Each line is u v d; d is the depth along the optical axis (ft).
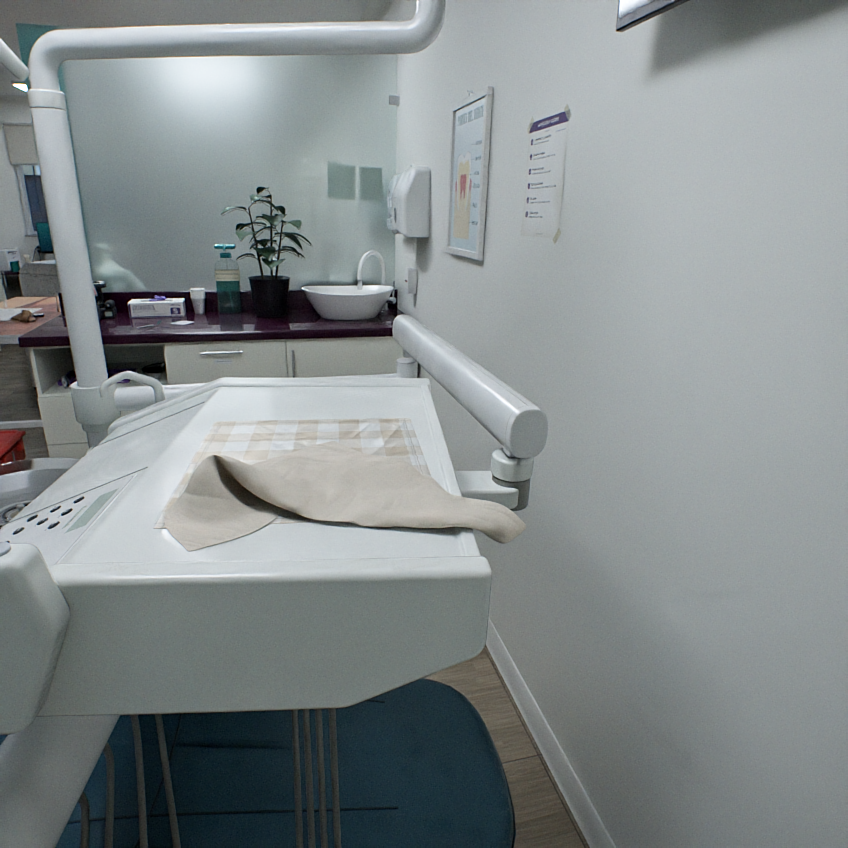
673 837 3.556
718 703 3.117
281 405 2.693
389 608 1.468
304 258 9.788
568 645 4.790
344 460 2.017
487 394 2.787
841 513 2.359
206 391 2.947
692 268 3.118
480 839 2.813
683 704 3.403
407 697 3.568
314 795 2.821
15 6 10.413
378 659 1.522
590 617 4.413
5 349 19.383
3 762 1.838
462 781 3.096
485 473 2.826
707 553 3.141
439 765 3.152
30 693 1.359
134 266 9.178
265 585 1.417
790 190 2.494
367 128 9.346
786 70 2.466
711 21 2.855
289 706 1.554
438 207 7.588
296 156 9.227
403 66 8.909
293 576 1.423
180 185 8.956
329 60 8.882
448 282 7.372
